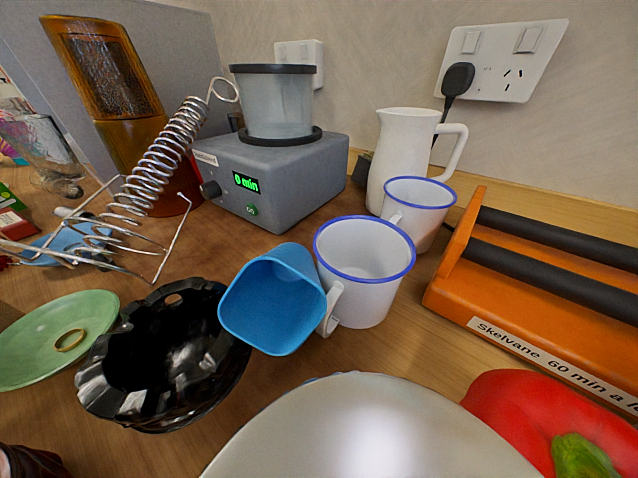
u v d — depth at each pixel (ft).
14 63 1.831
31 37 0.783
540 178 0.987
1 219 0.951
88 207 1.181
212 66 1.273
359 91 1.297
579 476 0.270
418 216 0.763
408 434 0.173
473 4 0.851
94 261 0.476
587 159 0.869
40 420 0.460
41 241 0.843
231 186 0.940
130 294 0.725
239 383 0.522
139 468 0.407
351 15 1.126
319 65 1.333
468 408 0.355
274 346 0.489
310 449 0.166
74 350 0.565
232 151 0.852
